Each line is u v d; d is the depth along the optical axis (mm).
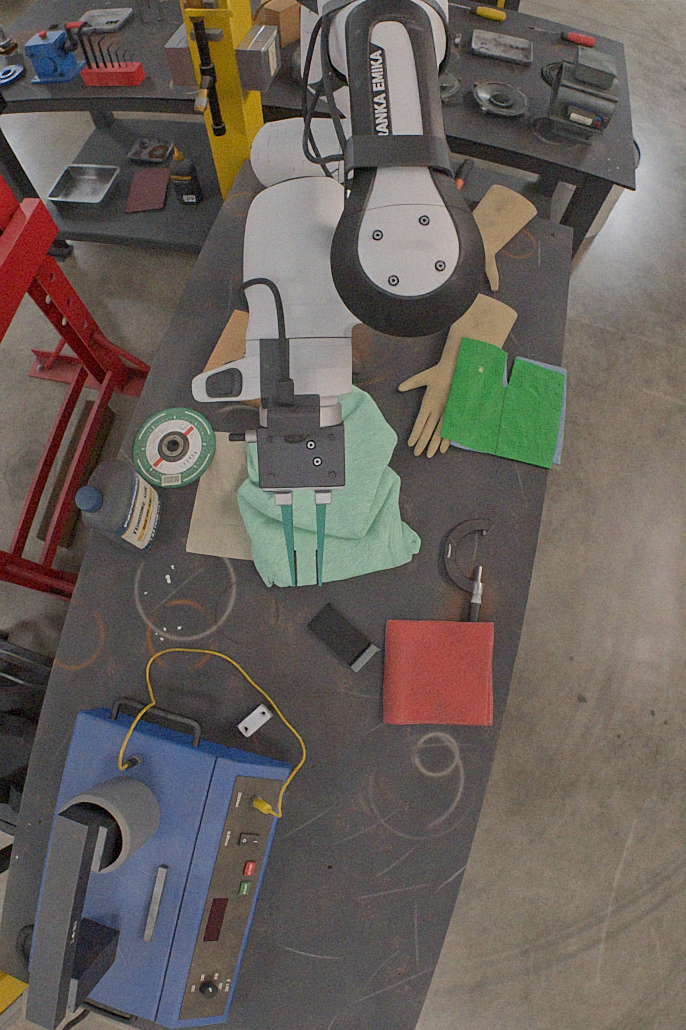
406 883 816
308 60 401
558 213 2079
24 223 1092
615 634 1782
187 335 1030
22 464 1887
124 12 1312
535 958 1525
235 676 890
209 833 731
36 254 1171
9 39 1219
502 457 983
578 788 1664
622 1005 1467
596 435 1944
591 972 1506
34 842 813
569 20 2620
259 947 785
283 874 817
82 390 1955
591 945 1531
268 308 430
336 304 438
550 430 990
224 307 1045
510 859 1610
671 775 1670
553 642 1775
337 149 682
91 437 1758
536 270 1080
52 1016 485
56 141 2280
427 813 844
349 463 928
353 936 793
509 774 1676
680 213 2227
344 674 894
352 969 778
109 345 1669
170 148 1973
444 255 326
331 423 469
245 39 894
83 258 2097
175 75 964
